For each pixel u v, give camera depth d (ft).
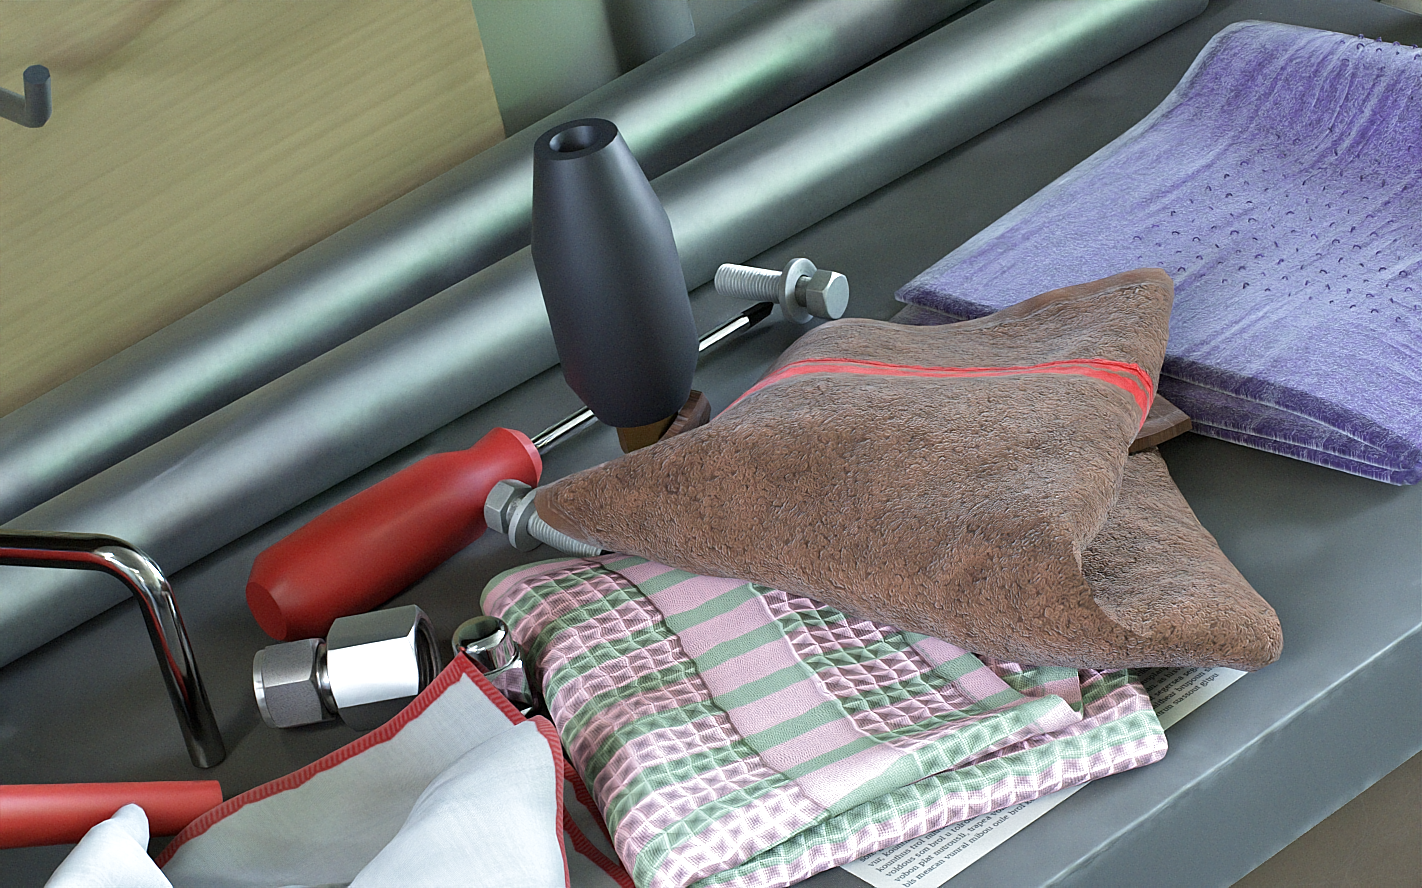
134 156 4.325
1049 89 4.506
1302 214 4.139
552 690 3.678
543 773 3.437
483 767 3.429
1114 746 3.458
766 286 4.230
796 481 3.673
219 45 4.349
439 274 4.362
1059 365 3.822
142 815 3.586
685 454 3.729
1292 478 3.809
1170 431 3.847
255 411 4.068
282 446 4.057
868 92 4.392
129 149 4.319
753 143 4.337
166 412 4.196
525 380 4.226
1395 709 3.592
